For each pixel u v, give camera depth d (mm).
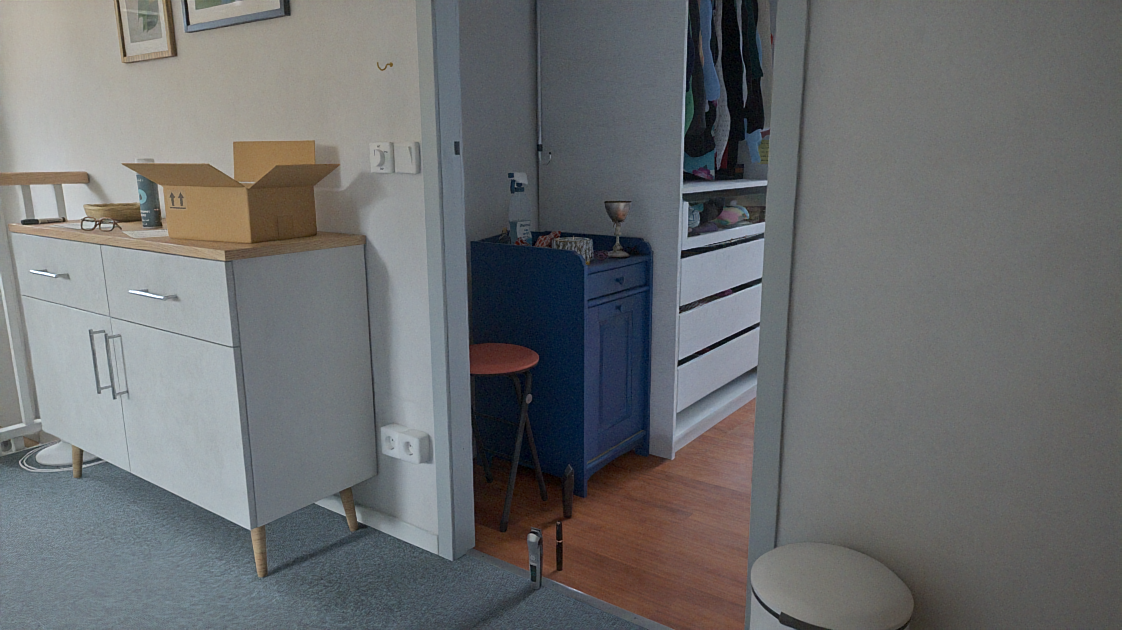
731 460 2632
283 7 1989
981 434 1196
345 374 1988
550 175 2738
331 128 1991
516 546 2062
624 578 1904
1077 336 1099
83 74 2738
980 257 1154
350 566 1969
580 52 2575
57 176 2765
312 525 2189
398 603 1805
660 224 2508
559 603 1800
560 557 1929
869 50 1195
